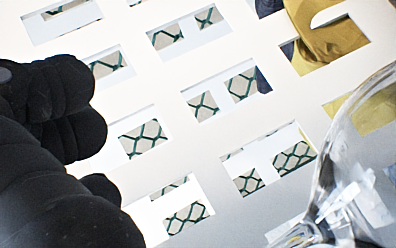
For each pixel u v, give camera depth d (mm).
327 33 479
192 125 449
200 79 467
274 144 828
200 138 444
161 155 441
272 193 418
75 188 126
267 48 473
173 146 443
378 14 476
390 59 456
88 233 115
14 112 173
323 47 468
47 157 130
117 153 867
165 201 841
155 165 438
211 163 433
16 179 122
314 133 435
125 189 432
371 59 458
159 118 862
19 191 120
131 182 434
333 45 472
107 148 868
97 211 119
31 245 115
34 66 179
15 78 174
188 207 1559
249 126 444
